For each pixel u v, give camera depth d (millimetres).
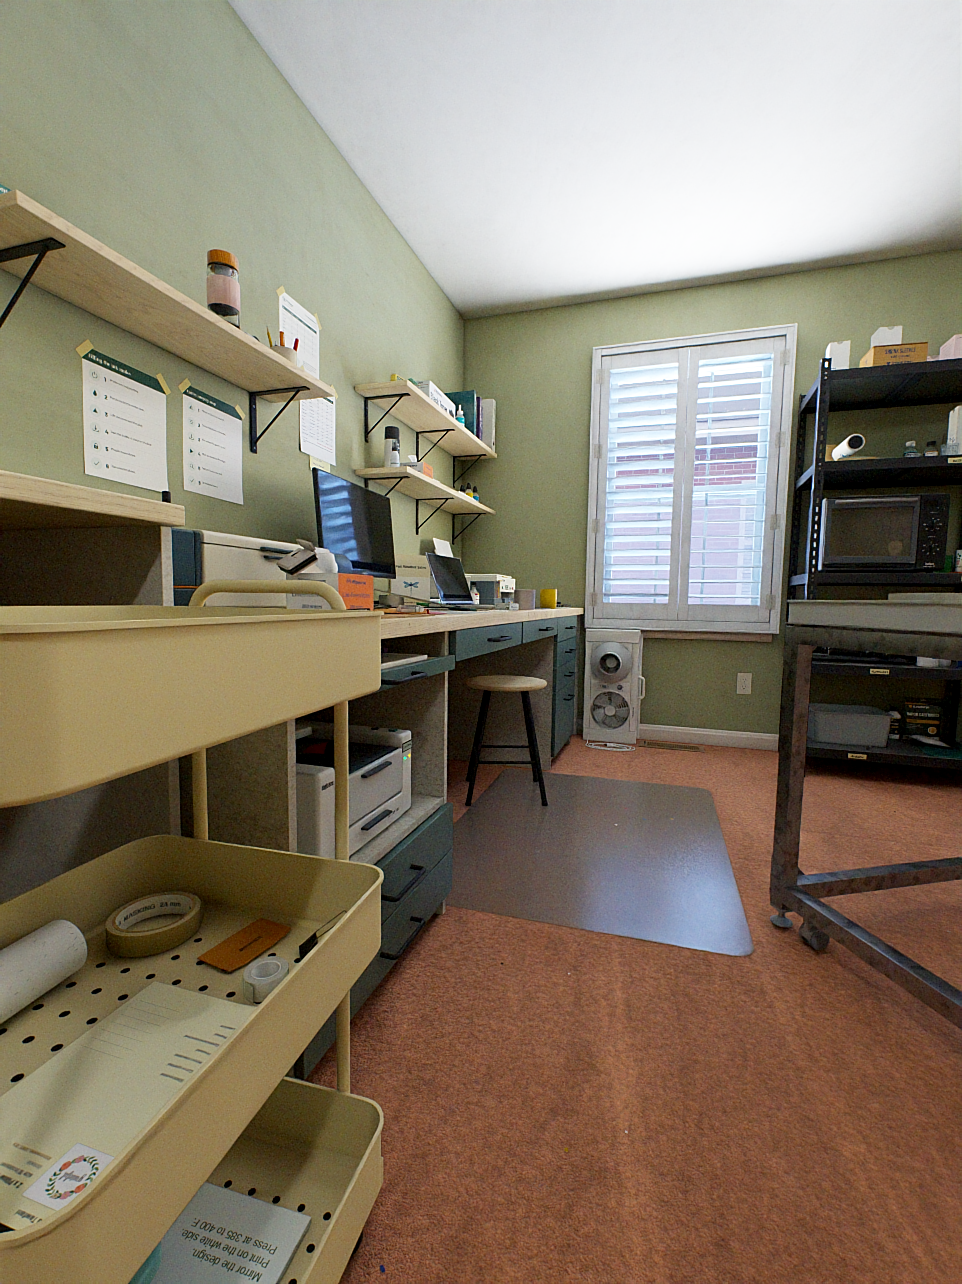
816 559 2497
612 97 1880
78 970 586
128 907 658
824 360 2430
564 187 2293
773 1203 742
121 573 799
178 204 1469
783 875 1343
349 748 1211
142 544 783
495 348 3346
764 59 1740
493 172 2219
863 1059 980
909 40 1674
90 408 1272
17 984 505
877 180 2227
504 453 3378
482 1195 746
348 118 1979
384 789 1153
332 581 1070
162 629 324
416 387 2297
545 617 2297
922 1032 1044
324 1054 971
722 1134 837
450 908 1436
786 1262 675
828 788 2424
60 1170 379
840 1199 748
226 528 1672
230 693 380
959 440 2409
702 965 1226
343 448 2234
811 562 2504
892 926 1388
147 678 315
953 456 2320
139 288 1157
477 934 1326
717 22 1631
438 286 3020
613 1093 904
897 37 1666
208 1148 376
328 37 1694
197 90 1510
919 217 2435
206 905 709
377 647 590
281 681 434
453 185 2292
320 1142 695
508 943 1294
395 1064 953
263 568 1110
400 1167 781
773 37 1672
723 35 1669
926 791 2406
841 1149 817
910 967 1053
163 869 722
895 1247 693
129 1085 446
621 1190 755
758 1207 737
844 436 2841
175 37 1440
